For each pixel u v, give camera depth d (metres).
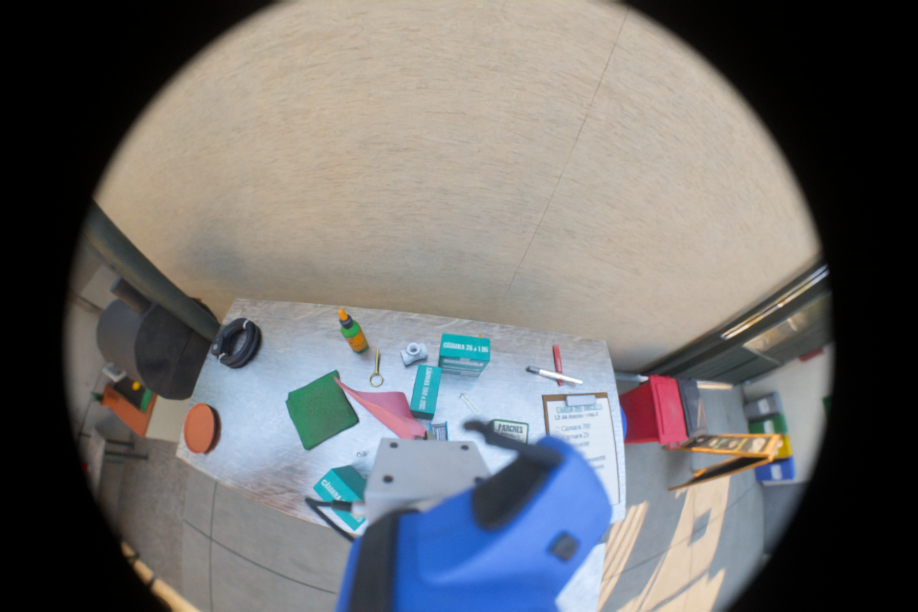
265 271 0.836
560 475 0.056
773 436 0.495
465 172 0.477
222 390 0.408
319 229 0.651
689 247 0.490
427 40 0.184
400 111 0.331
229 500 0.825
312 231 0.657
